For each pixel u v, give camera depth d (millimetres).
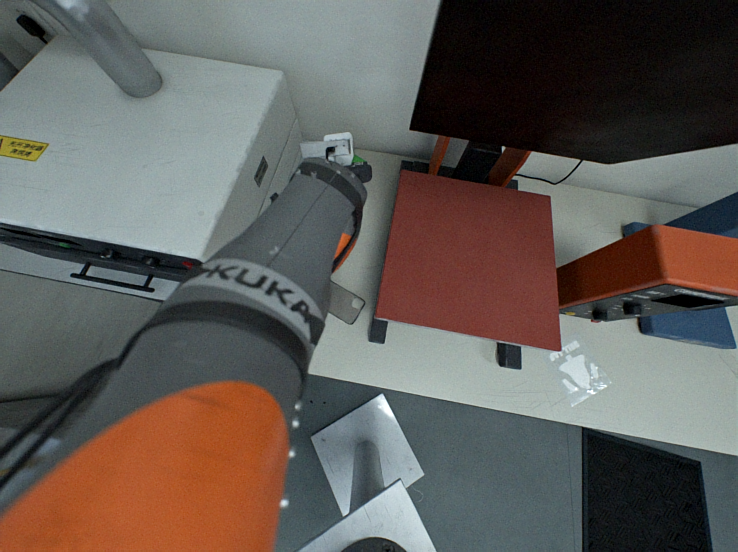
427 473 1193
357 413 1254
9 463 611
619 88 207
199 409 111
